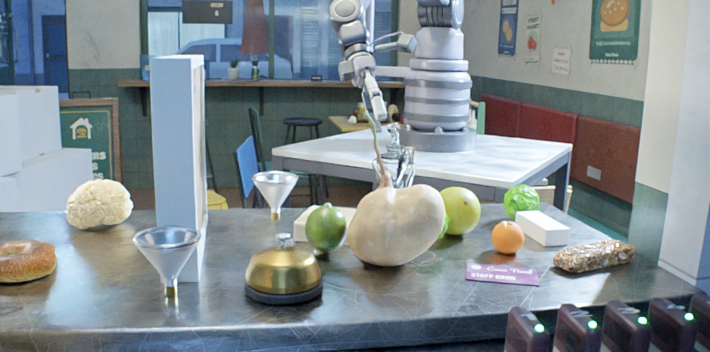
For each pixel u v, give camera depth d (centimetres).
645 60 246.0
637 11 249.3
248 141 247.0
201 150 85.5
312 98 506.8
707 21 63.8
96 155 384.6
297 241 80.3
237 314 57.6
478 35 444.8
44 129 248.8
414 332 58.2
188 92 60.5
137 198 467.7
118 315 56.0
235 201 467.6
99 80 473.1
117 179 388.1
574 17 304.5
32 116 239.1
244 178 225.5
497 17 407.5
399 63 512.5
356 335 57.2
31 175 225.7
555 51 326.5
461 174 116.0
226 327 55.0
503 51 398.8
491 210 98.6
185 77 60.1
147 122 487.7
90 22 461.4
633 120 256.6
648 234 76.3
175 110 60.7
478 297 63.1
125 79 476.7
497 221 92.2
